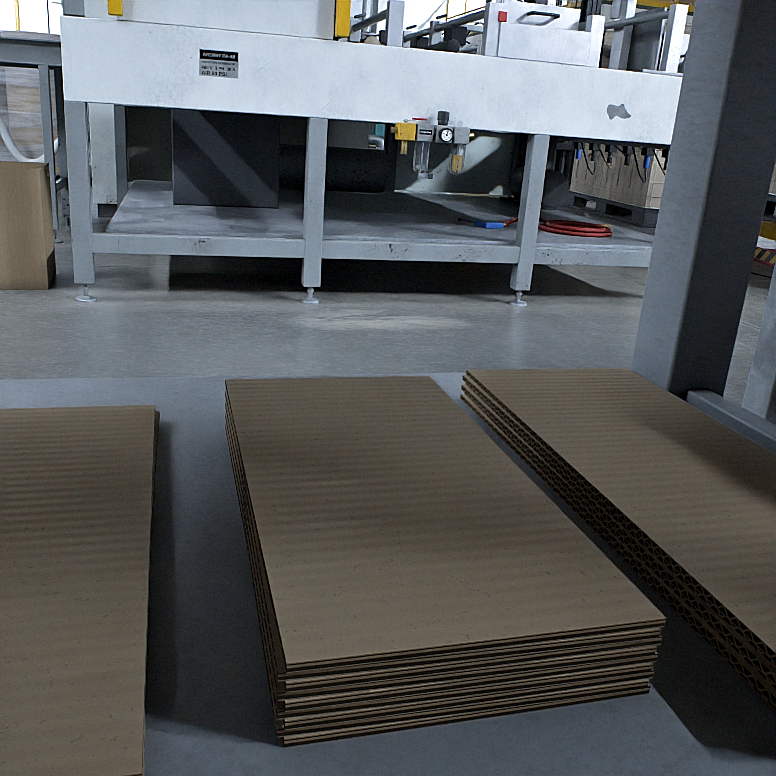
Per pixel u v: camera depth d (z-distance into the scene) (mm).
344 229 2848
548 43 2577
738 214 501
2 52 3207
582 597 234
